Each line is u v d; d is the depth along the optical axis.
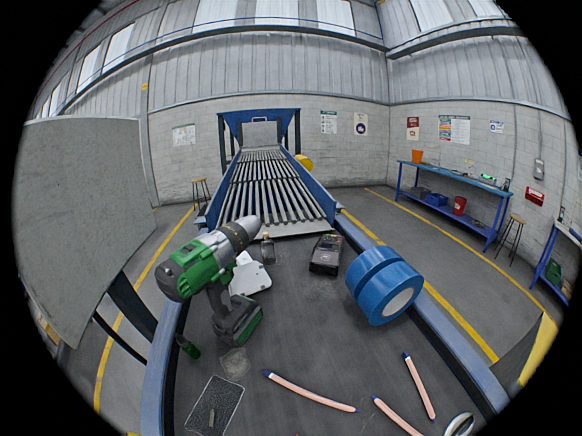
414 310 0.288
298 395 0.174
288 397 0.170
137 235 0.283
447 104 2.246
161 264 0.161
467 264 1.419
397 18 2.194
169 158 3.306
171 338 0.221
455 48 1.376
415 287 0.272
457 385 0.101
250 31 2.511
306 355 0.250
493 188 1.370
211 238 0.221
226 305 0.255
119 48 1.476
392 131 4.149
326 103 3.671
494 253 1.426
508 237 1.399
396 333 0.268
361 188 4.498
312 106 3.640
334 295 0.392
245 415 0.129
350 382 0.189
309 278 0.453
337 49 3.134
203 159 3.541
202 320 0.308
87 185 0.137
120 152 0.223
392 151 4.331
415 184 3.539
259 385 0.189
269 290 0.413
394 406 0.123
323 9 2.596
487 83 1.161
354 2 2.425
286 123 1.921
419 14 1.563
